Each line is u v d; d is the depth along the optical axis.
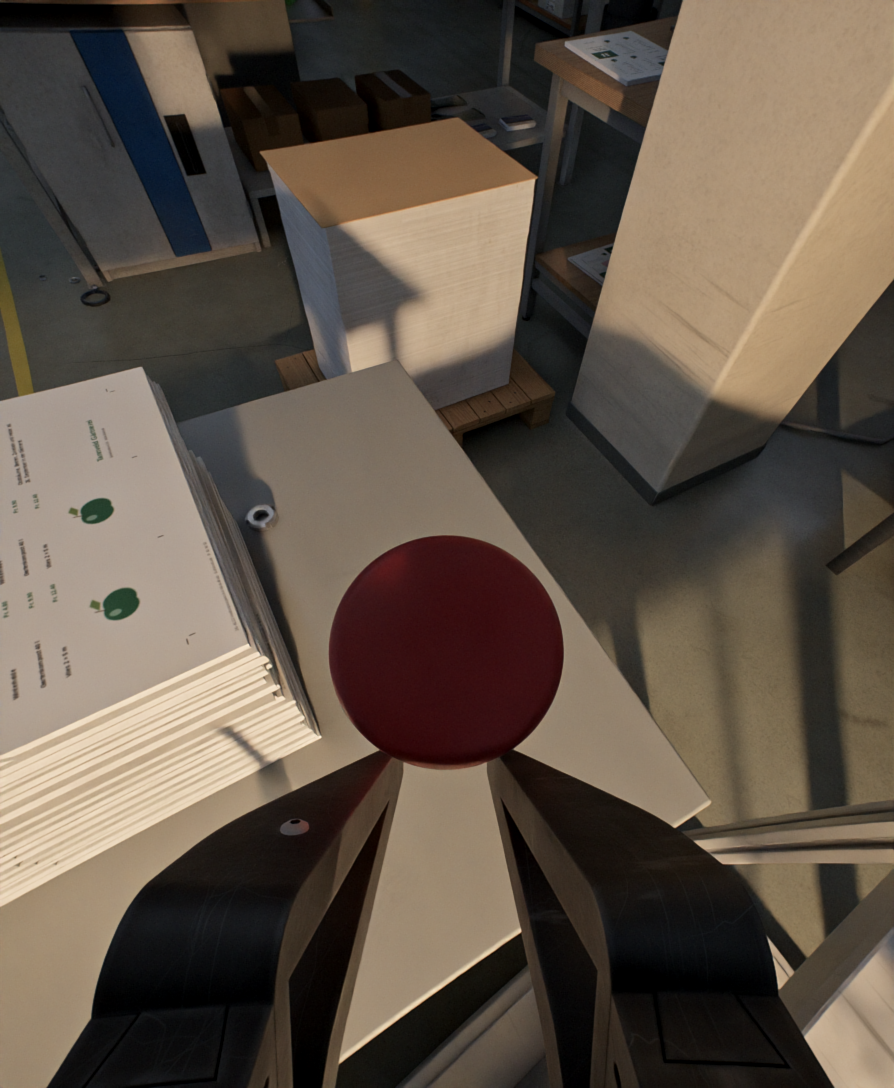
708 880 0.064
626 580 1.380
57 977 0.281
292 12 2.579
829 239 0.931
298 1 2.669
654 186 1.100
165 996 0.057
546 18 3.858
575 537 1.452
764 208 0.928
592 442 1.651
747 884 1.012
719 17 0.893
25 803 0.225
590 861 0.069
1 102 1.620
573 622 0.401
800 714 1.196
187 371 1.788
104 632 0.217
